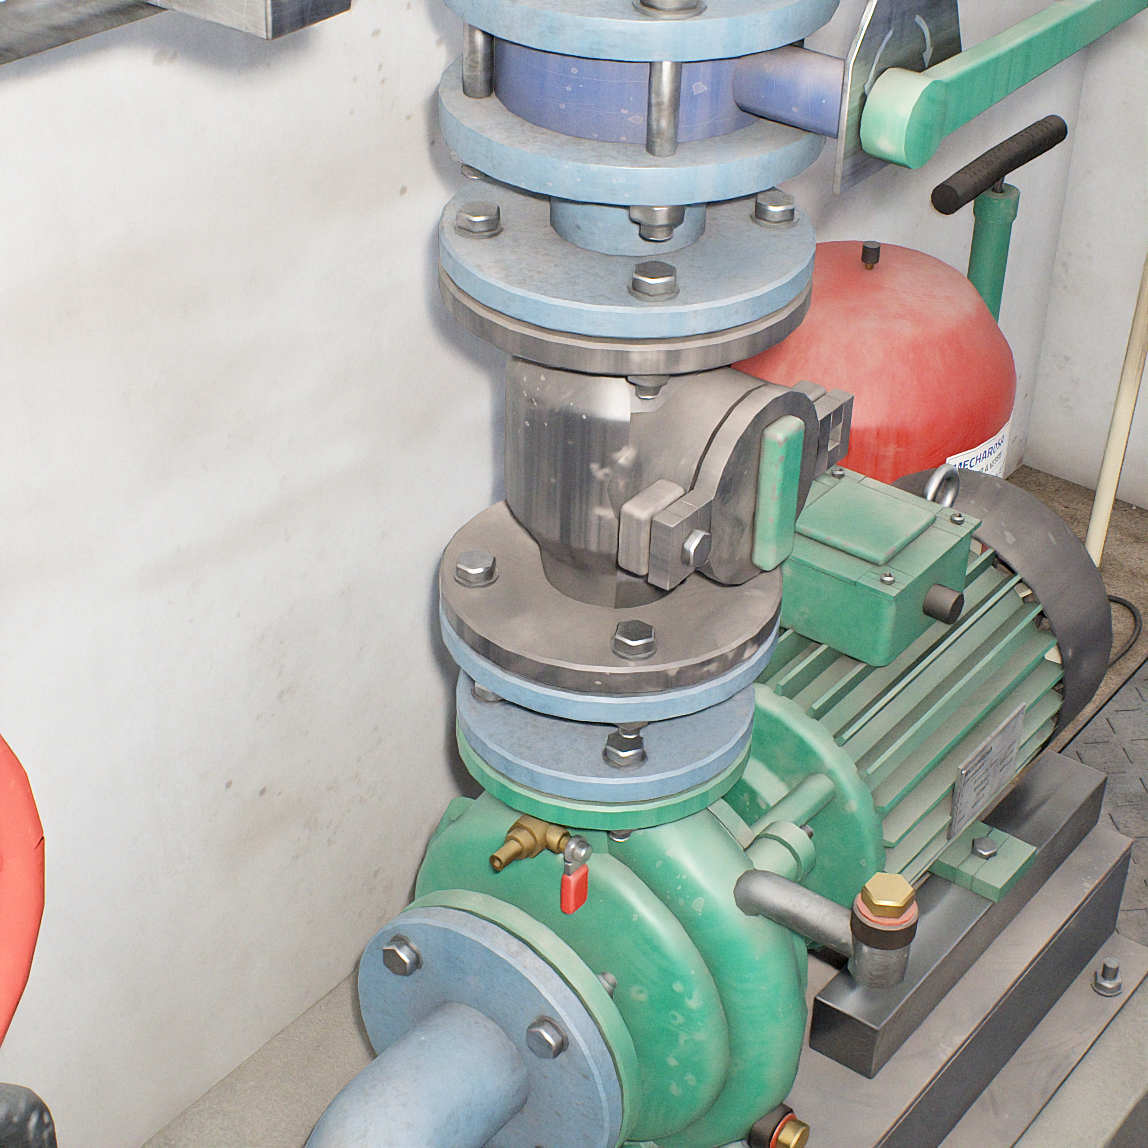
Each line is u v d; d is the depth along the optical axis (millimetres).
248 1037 1798
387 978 1304
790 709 1405
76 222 1328
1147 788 2240
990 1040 1582
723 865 1247
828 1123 1462
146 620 1511
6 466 1353
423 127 1565
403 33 1511
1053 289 2629
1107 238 2557
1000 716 1522
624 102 993
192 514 1511
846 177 977
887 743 1424
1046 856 1640
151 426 1446
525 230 1086
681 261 1063
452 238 1077
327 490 1624
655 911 1255
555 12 953
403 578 1745
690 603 1181
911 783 1422
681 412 1092
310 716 1709
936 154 2250
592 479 1111
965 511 1582
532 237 1080
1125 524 2653
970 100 1001
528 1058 1253
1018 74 1033
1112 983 1698
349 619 1705
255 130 1426
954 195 2056
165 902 1642
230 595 1576
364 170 1529
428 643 1807
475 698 1235
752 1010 1260
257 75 1410
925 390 1817
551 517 1133
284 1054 1636
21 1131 1185
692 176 988
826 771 1396
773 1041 1267
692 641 1153
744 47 963
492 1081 1240
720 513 1086
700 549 1066
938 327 1827
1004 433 1894
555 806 1197
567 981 1233
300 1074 1620
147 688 1538
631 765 1189
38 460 1374
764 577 1204
